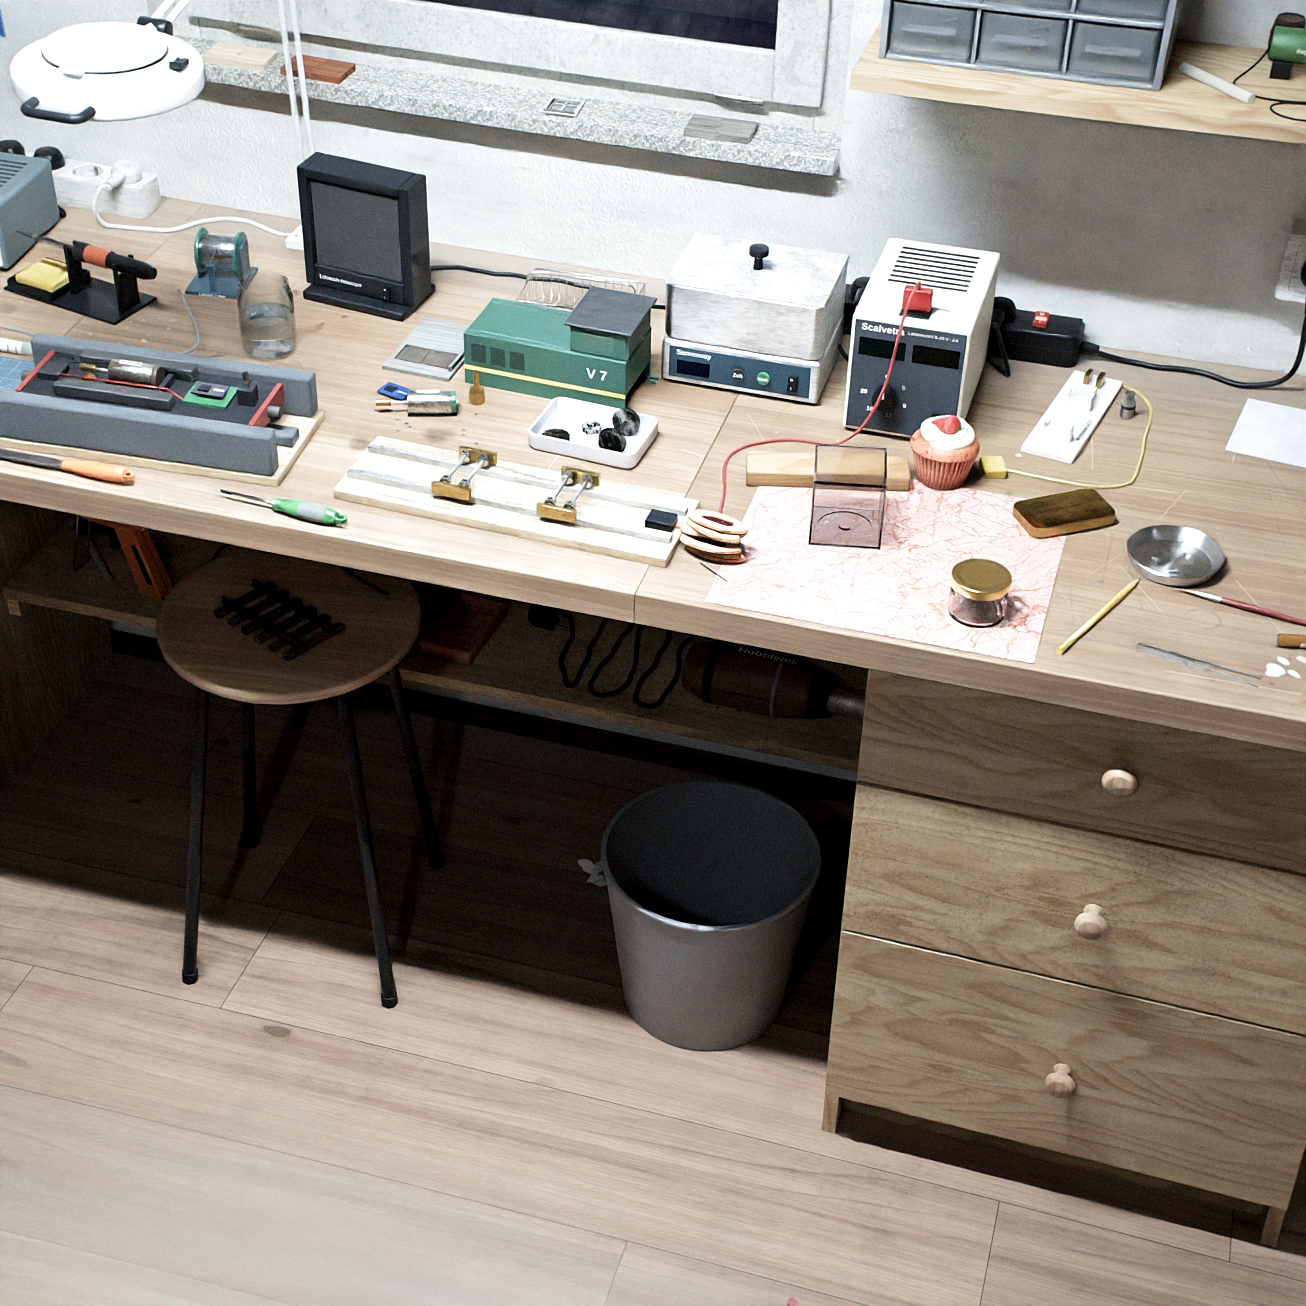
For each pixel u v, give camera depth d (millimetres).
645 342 2500
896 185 2590
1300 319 2545
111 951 2890
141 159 2881
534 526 2268
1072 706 2118
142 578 3009
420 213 2600
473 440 2426
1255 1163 2461
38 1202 2565
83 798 3135
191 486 2335
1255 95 2271
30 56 2198
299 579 2686
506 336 2484
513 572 2224
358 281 2656
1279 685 2095
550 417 2457
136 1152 2624
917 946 2426
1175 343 2606
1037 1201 2594
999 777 2249
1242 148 2450
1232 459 2425
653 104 2670
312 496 2325
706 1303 2467
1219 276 2542
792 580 2217
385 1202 2569
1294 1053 2350
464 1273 2492
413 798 3148
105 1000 2820
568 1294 2472
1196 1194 2600
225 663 2545
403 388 2503
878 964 2455
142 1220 2545
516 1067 2739
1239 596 2213
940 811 2298
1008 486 2372
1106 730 2175
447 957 2891
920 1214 2573
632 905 2623
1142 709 2097
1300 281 2476
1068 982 2388
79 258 2622
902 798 2303
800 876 2770
